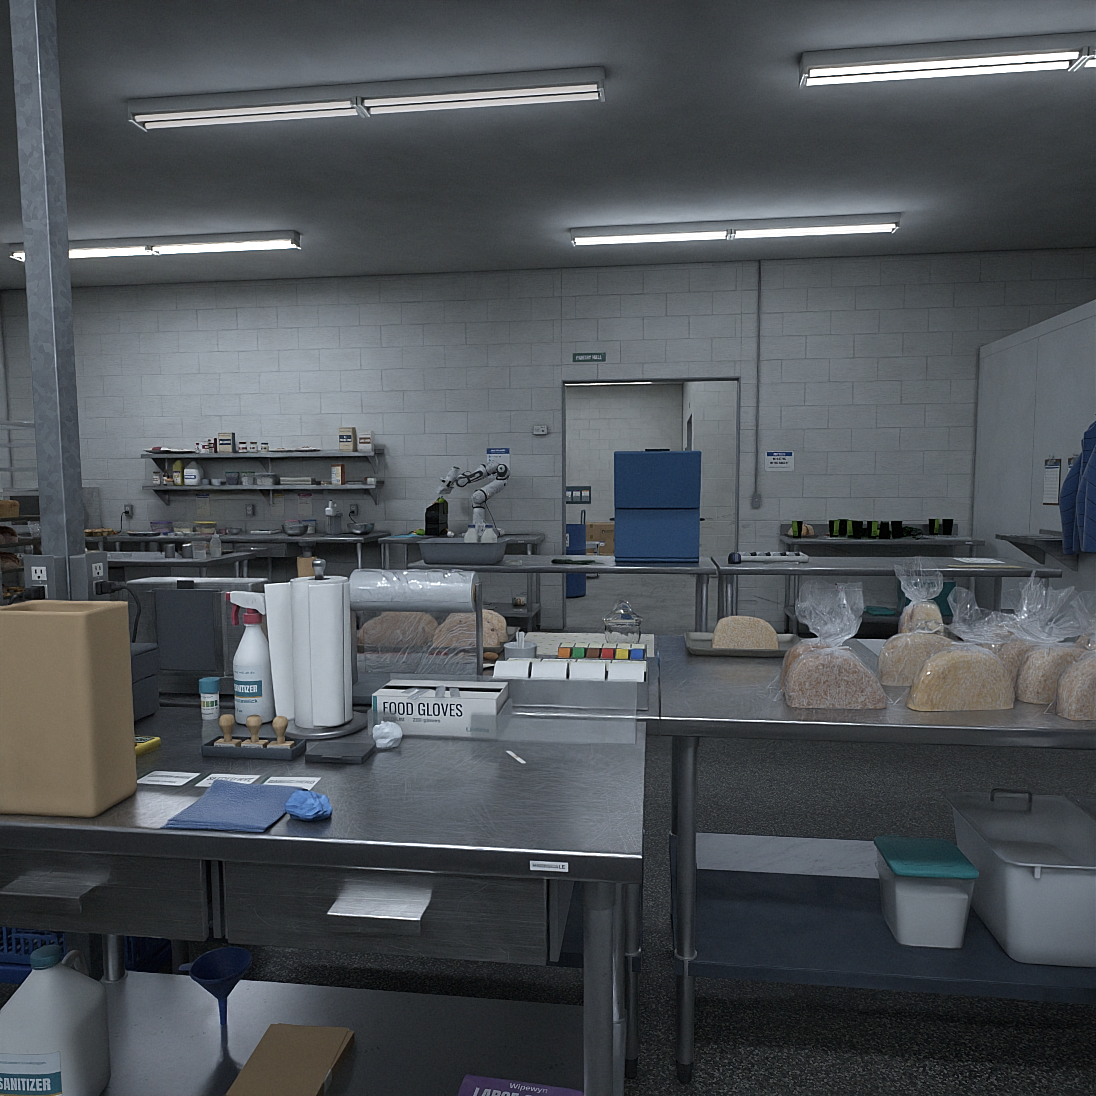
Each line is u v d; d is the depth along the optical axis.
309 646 1.549
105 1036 1.447
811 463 7.288
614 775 1.341
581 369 7.475
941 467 7.151
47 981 1.377
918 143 4.726
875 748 4.203
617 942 1.606
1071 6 3.369
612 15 3.416
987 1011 2.114
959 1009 2.123
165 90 4.043
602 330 7.420
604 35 3.568
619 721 1.645
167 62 3.776
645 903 2.666
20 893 1.160
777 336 7.231
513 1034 1.587
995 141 4.704
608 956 1.124
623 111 4.299
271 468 7.938
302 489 7.916
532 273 7.456
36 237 1.706
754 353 7.268
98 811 1.184
